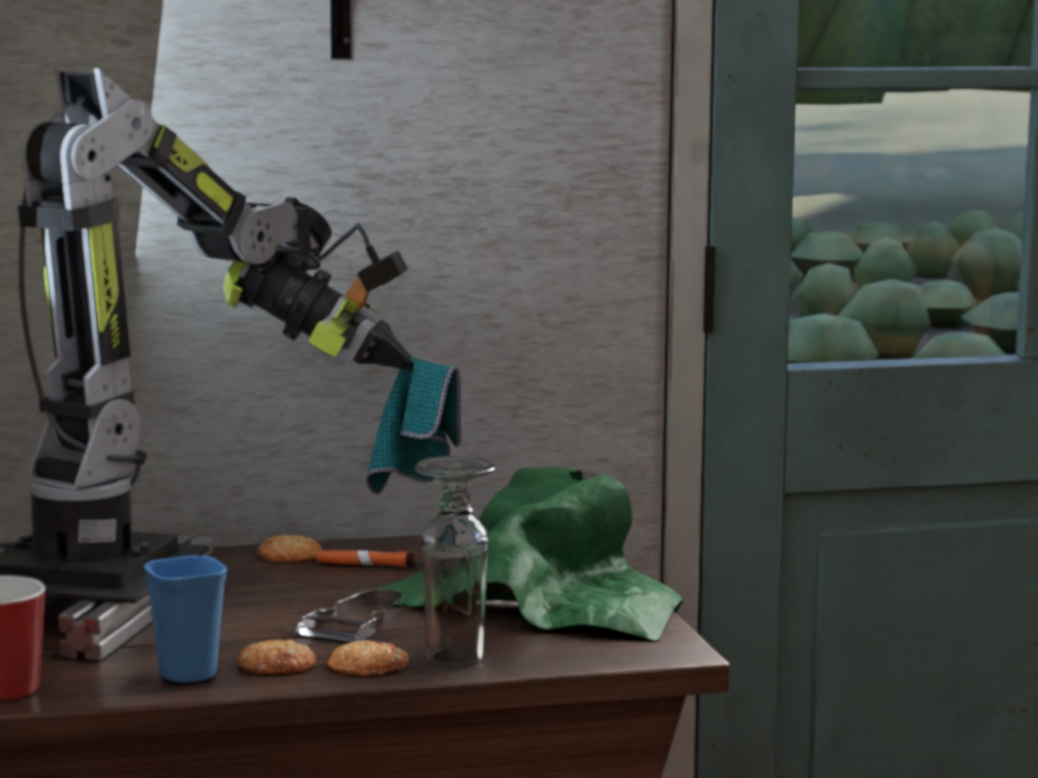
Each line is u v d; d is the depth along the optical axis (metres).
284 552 2.273
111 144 2.012
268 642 1.962
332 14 2.333
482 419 2.464
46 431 2.074
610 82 2.424
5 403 2.334
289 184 2.361
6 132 2.280
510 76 2.396
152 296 2.349
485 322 2.443
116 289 2.039
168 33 2.300
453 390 2.240
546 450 2.489
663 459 2.550
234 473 2.408
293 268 2.249
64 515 2.036
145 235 2.335
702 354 2.516
